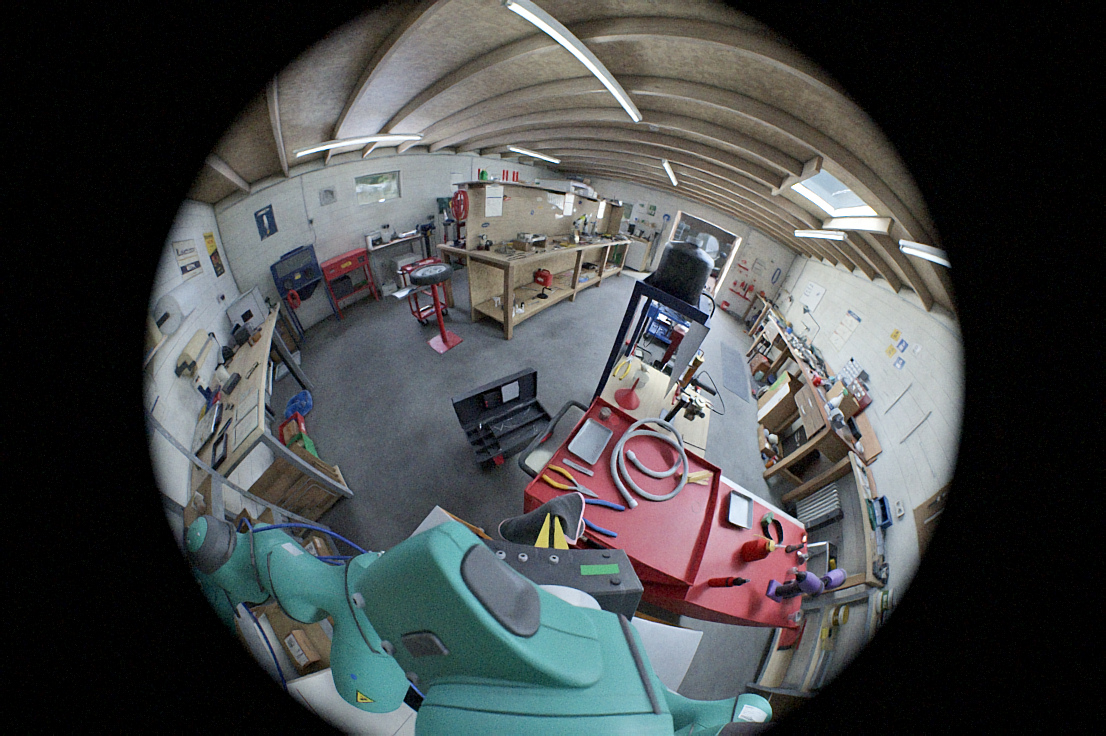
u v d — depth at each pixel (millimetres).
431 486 1210
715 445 1704
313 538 568
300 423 1115
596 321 2934
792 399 1539
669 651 241
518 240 1975
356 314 2488
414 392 1715
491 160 3203
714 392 873
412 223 2894
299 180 853
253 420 361
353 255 2041
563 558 110
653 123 937
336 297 2159
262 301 1014
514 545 119
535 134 1859
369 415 1461
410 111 744
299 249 1399
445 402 1700
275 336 924
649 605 803
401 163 1975
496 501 1230
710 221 3808
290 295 1448
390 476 1179
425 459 1332
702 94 381
